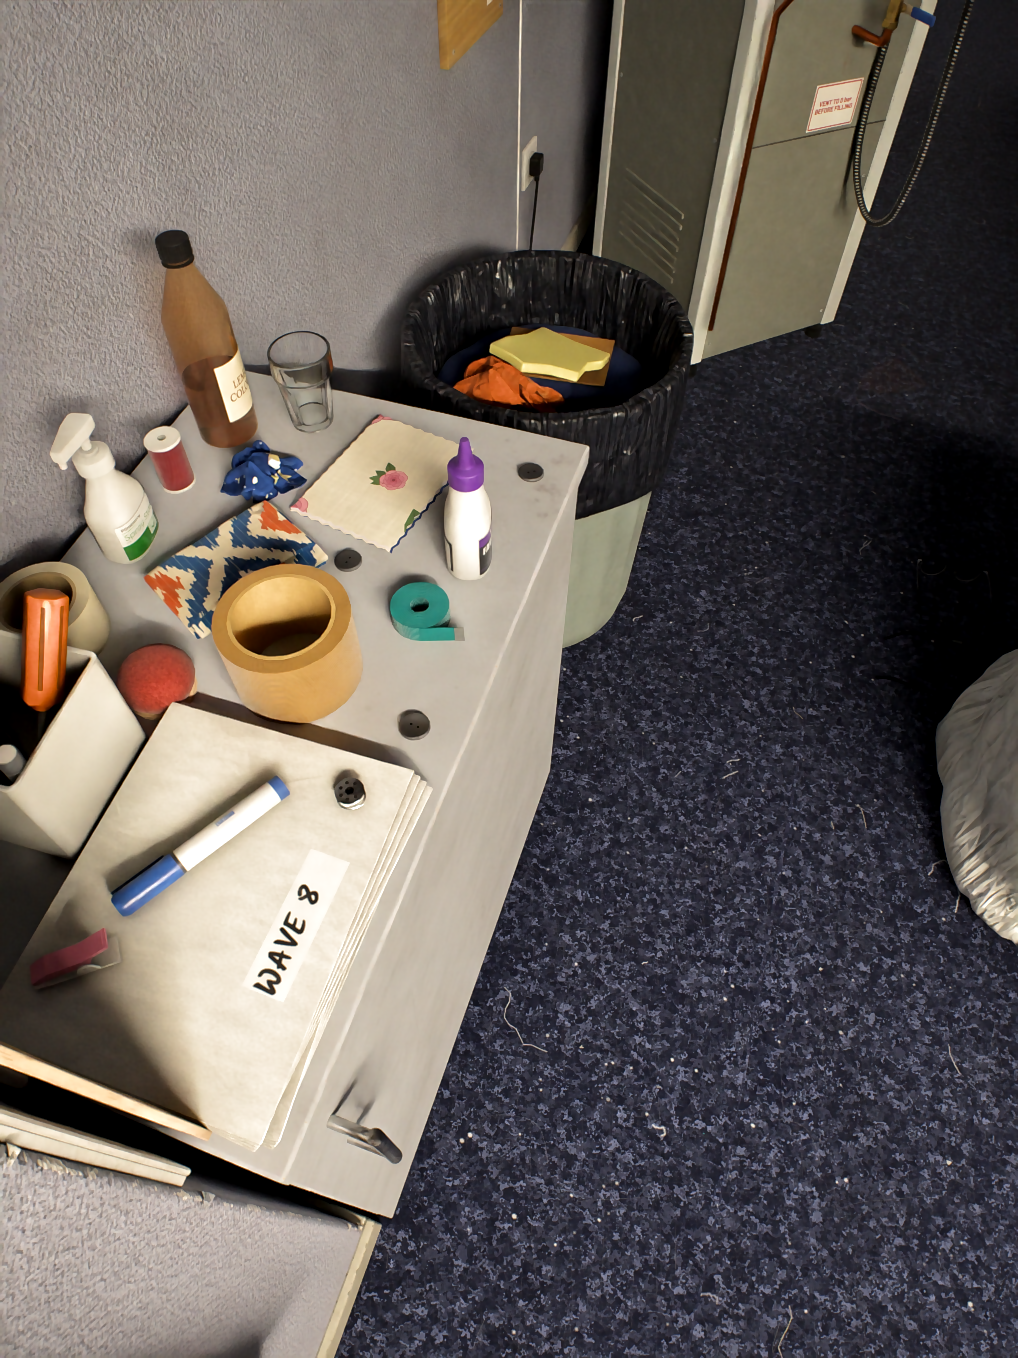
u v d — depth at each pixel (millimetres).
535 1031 1274
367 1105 726
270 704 662
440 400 1196
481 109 1507
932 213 2606
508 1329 1065
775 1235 1122
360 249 1225
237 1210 558
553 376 1349
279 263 1035
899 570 1778
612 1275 1099
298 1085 527
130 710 637
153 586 738
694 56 1651
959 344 2221
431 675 711
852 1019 1280
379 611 749
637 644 1672
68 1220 344
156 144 777
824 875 1409
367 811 619
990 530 1844
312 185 1054
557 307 1449
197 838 588
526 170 1820
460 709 693
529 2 1579
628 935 1355
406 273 1401
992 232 2550
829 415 2053
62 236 704
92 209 727
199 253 885
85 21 657
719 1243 1118
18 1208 306
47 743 547
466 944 1039
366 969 578
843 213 1926
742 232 1841
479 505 711
